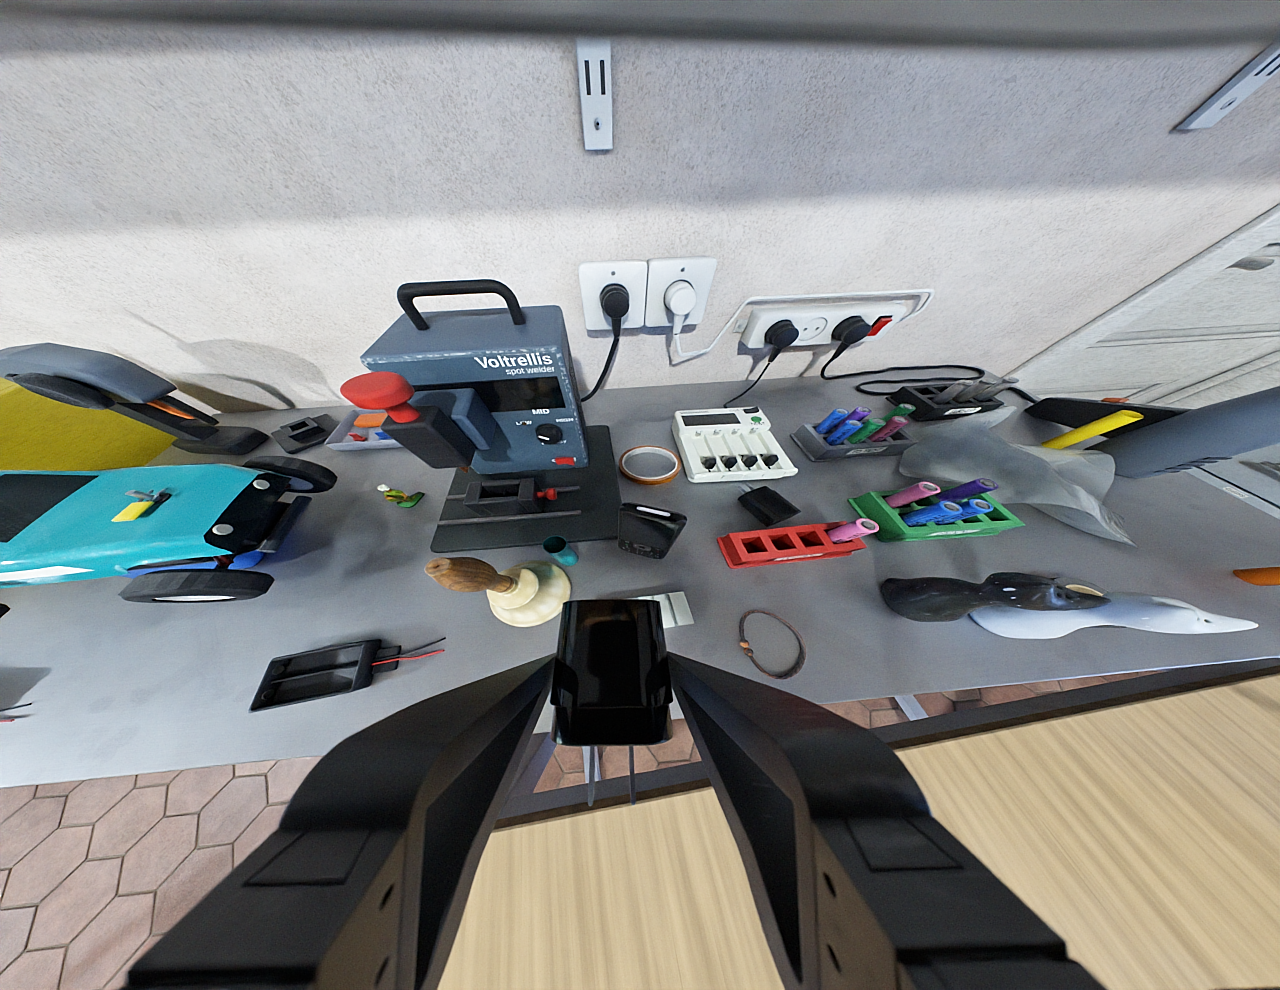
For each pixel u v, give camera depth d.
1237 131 0.276
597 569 0.286
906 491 0.279
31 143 0.225
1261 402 0.267
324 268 0.317
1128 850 0.205
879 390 0.482
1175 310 0.566
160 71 0.202
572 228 0.303
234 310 0.349
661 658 0.099
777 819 0.059
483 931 0.189
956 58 0.224
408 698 0.221
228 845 0.694
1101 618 0.187
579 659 0.096
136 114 0.217
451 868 0.052
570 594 0.271
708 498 0.341
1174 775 0.228
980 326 0.463
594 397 0.488
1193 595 0.257
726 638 0.243
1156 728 0.246
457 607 0.265
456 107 0.226
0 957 0.602
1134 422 0.339
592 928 0.189
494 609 0.256
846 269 0.364
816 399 0.469
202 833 0.708
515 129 0.239
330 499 0.354
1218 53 0.233
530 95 0.224
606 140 0.242
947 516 0.254
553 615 0.255
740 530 0.312
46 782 0.196
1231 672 0.287
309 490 0.317
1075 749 0.239
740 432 0.376
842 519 0.318
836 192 0.293
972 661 0.229
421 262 0.319
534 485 0.290
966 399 0.405
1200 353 0.682
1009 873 0.200
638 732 0.083
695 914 0.192
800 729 0.051
